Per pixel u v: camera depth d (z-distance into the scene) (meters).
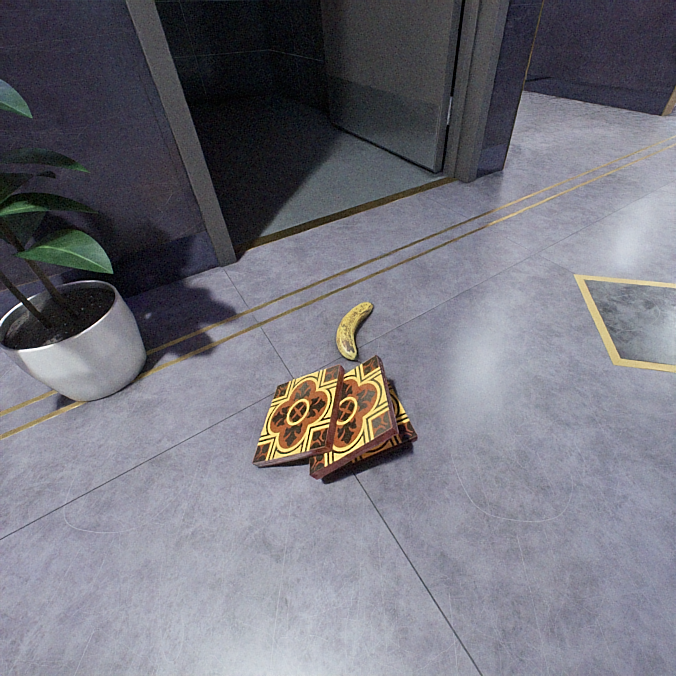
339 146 1.834
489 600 0.448
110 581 0.468
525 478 0.560
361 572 0.471
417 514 0.523
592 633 0.423
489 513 0.523
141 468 0.581
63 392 0.645
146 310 0.878
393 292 0.917
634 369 0.719
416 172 1.546
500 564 0.476
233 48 2.578
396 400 0.650
